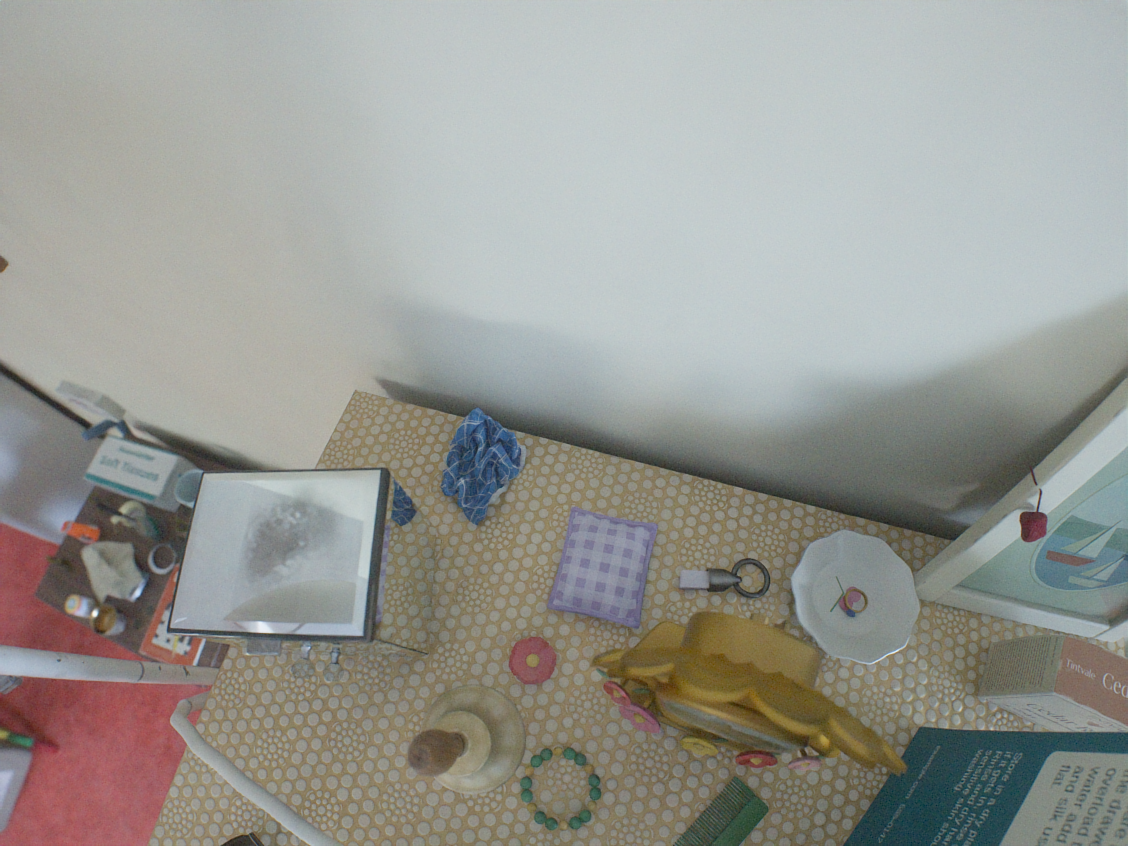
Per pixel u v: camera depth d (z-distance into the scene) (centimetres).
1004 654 39.2
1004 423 33.4
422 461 51.1
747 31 18.6
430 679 42.4
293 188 33.6
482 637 43.9
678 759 39.3
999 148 19.0
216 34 24.2
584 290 35.0
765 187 24.5
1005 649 39.4
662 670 26.0
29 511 131.3
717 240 28.3
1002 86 17.0
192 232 41.3
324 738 40.3
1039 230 21.3
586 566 43.9
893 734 39.2
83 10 23.8
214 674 51.9
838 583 44.5
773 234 26.8
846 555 45.3
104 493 115.3
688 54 20.1
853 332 31.0
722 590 44.2
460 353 46.8
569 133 25.1
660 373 40.8
